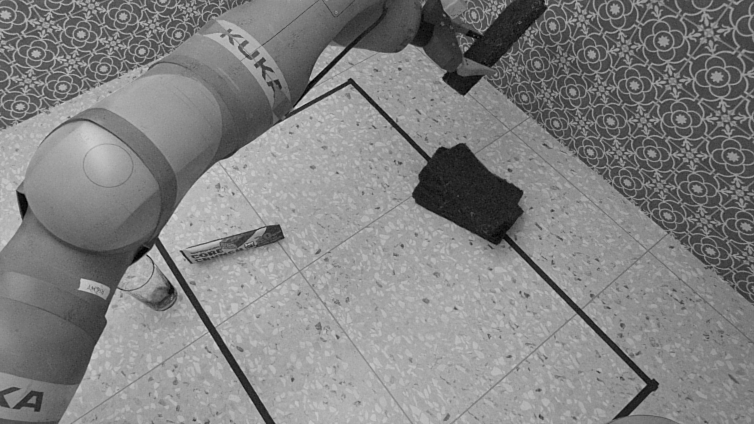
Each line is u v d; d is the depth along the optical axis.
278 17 0.547
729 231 0.846
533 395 0.812
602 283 0.910
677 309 0.886
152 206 0.439
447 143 1.071
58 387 0.424
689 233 0.919
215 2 1.184
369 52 1.210
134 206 0.422
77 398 0.807
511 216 0.873
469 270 0.922
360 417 0.794
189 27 1.188
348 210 0.986
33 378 0.403
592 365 0.836
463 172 0.919
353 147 1.064
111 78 1.156
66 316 0.438
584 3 0.835
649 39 0.775
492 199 0.891
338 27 0.581
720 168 0.796
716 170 0.804
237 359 0.839
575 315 0.880
